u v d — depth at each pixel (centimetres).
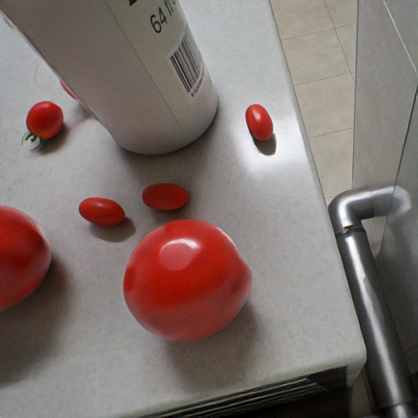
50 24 24.6
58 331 31.9
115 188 37.1
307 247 33.5
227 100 40.6
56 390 30.1
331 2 189.9
